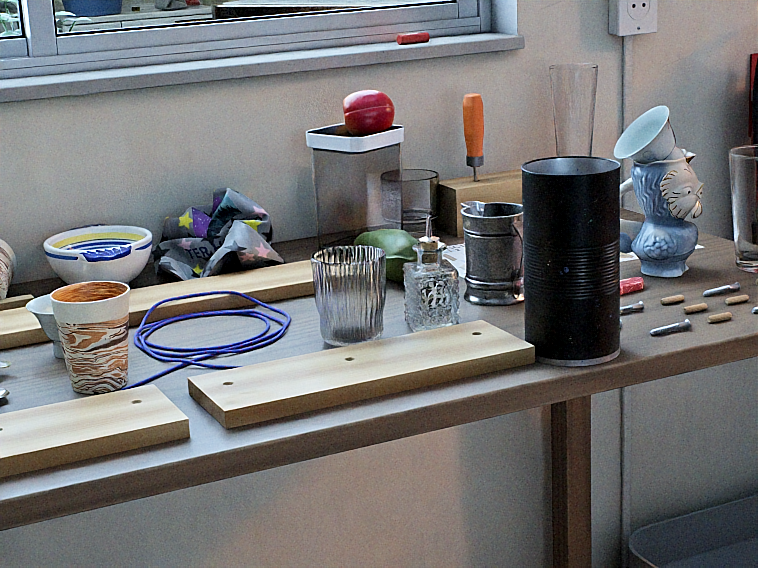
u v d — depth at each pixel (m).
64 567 1.957
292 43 2.008
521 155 2.137
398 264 1.696
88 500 1.184
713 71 2.263
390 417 1.300
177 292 1.675
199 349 1.507
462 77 2.060
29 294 1.765
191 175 1.907
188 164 1.901
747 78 2.297
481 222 1.597
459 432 2.205
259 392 1.321
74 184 1.837
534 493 2.301
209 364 1.450
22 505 1.159
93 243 1.813
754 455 2.504
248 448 1.241
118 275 1.717
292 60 1.910
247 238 1.769
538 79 2.119
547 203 1.366
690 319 1.537
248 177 1.945
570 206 1.358
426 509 2.210
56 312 1.372
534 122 2.134
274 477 2.074
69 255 1.694
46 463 1.212
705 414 2.428
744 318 1.531
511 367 1.409
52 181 1.823
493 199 1.961
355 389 1.334
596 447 2.336
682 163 1.663
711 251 1.813
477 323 1.499
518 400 1.361
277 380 1.352
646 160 1.671
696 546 2.423
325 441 1.274
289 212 1.985
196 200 1.918
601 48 2.156
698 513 2.407
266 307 1.647
